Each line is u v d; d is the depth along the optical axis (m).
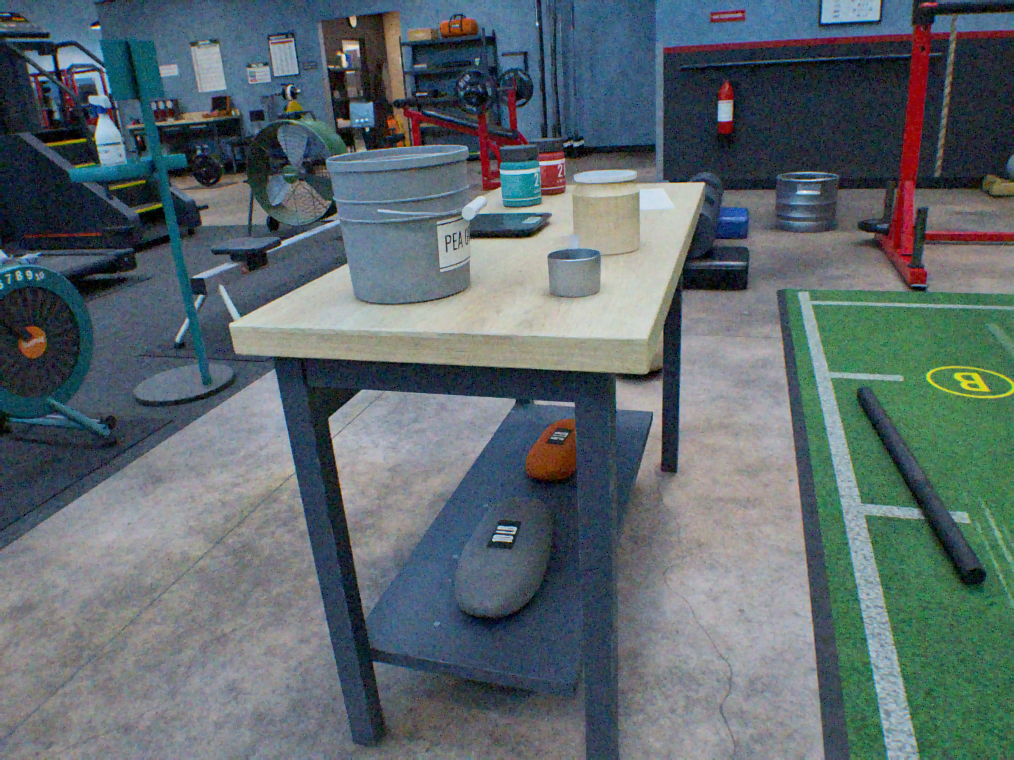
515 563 1.318
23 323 2.307
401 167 0.912
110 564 1.853
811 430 2.256
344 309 0.990
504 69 10.615
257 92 11.895
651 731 1.273
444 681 1.419
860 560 1.652
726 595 1.593
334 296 1.056
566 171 8.868
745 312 3.400
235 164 11.861
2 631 1.624
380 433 2.471
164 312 4.121
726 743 1.236
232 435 2.534
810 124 6.355
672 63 6.501
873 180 6.369
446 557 1.479
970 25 5.711
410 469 2.225
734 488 1.997
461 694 1.385
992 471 1.954
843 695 1.299
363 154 1.067
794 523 1.823
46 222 6.043
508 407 2.596
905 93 6.041
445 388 0.958
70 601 1.717
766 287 3.756
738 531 1.811
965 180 6.146
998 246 4.258
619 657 1.446
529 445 1.906
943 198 5.793
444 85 10.961
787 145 6.477
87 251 4.940
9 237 7.056
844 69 6.112
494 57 10.570
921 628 1.435
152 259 5.614
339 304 1.015
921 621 1.454
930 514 1.744
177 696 1.418
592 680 1.068
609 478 0.931
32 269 2.323
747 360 2.850
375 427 2.517
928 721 1.227
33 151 5.803
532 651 1.217
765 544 1.753
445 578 1.416
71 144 6.176
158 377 3.060
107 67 2.406
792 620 1.504
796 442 2.208
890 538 1.719
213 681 1.452
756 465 2.102
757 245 4.635
